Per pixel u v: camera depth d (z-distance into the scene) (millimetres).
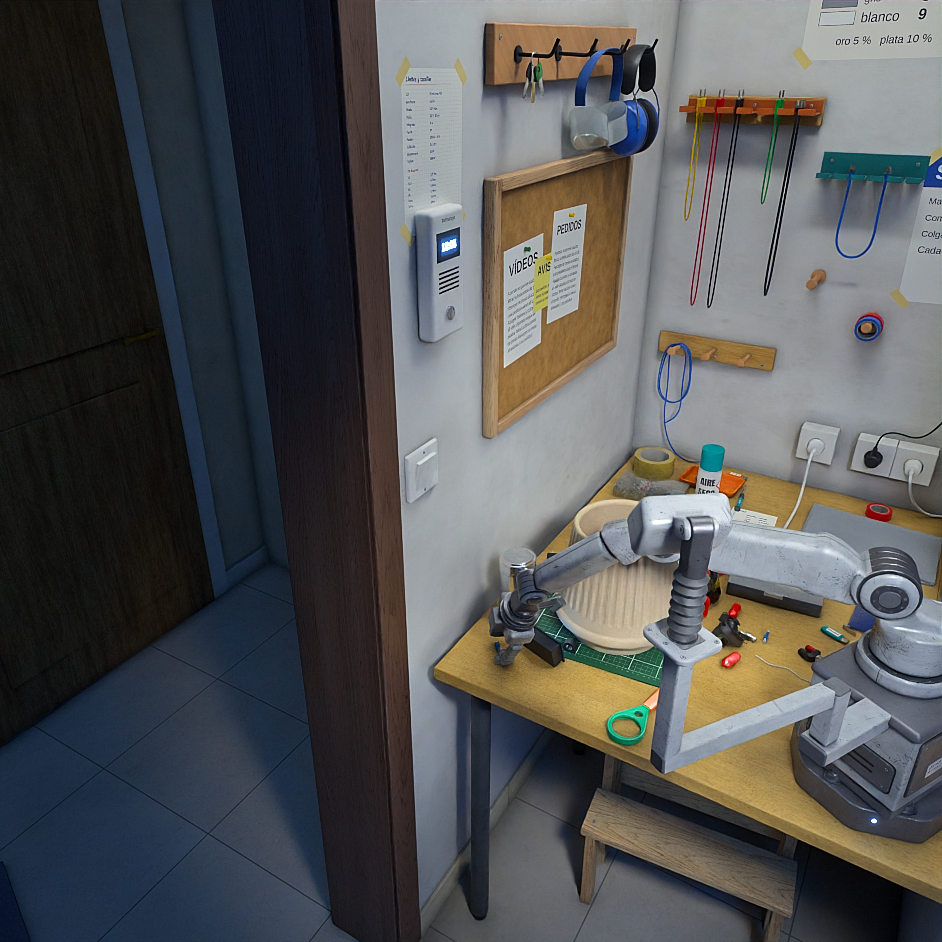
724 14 1753
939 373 1816
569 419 1826
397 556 1297
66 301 2098
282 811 2077
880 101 1672
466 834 1898
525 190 1357
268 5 939
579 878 1913
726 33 1765
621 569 1386
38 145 1948
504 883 1901
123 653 2554
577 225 1569
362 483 1185
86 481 2278
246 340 2634
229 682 2492
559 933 1798
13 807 2097
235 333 2648
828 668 1149
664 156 1931
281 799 2109
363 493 1193
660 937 1793
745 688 1417
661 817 1769
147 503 2480
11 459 2075
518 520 1713
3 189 1904
